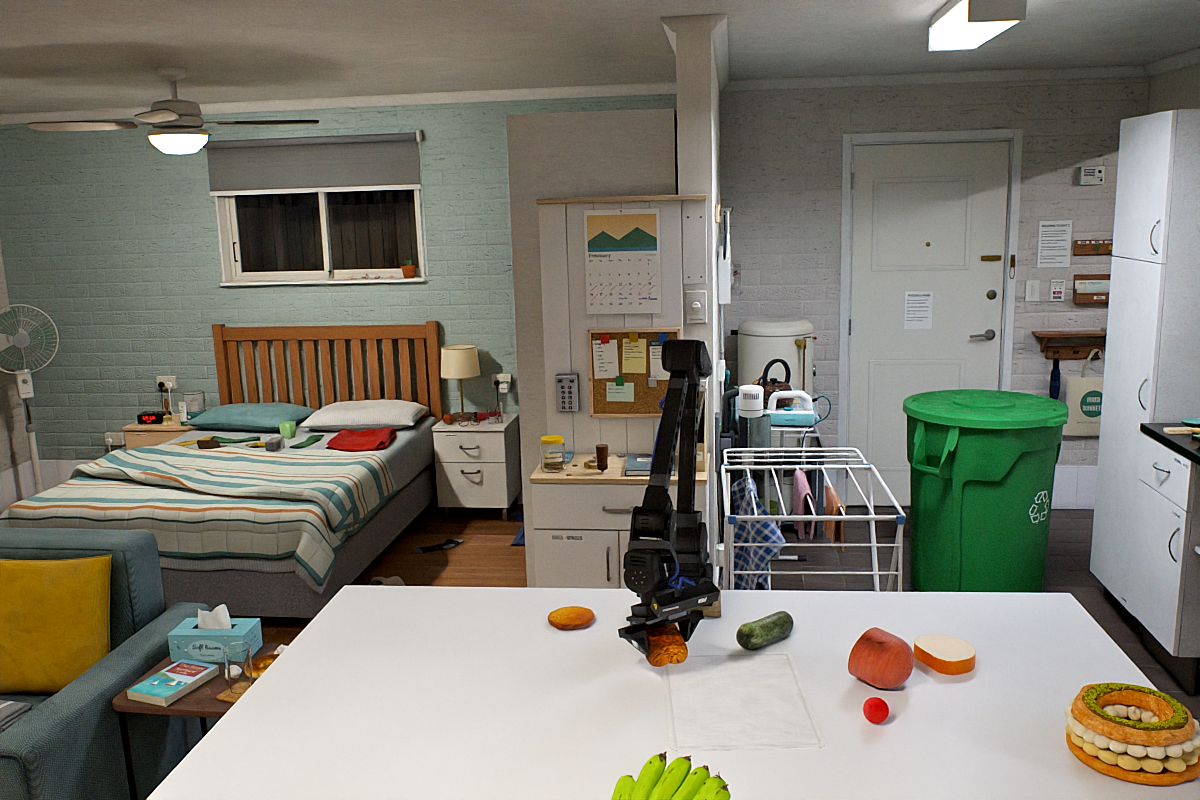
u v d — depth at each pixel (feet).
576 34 12.405
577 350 12.170
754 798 4.939
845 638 6.688
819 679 6.134
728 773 5.161
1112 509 13.916
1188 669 11.792
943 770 5.124
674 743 5.449
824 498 19.246
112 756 8.626
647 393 12.141
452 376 18.871
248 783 5.183
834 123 17.899
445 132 18.790
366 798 5.028
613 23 11.695
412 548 17.631
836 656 6.432
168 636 9.182
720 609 7.112
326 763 5.355
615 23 11.698
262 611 13.937
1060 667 6.183
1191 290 12.301
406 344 19.503
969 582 14.327
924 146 17.795
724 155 18.246
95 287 20.288
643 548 6.028
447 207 19.068
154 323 20.286
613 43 13.215
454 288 19.362
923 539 14.727
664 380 12.084
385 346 19.564
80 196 19.942
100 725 8.464
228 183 19.446
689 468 7.093
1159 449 12.083
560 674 6.299
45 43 11.734
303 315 19.855
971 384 18.517
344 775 5.237
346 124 18.991
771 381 14.289
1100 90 17.237
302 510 13.584
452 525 18.837
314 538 13.453
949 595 7.342
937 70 17.119
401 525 17.385
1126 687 5.344
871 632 6.085
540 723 5.713
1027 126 17.502
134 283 20.169
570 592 7.612
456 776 5.203
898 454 18.943
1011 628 6.757
